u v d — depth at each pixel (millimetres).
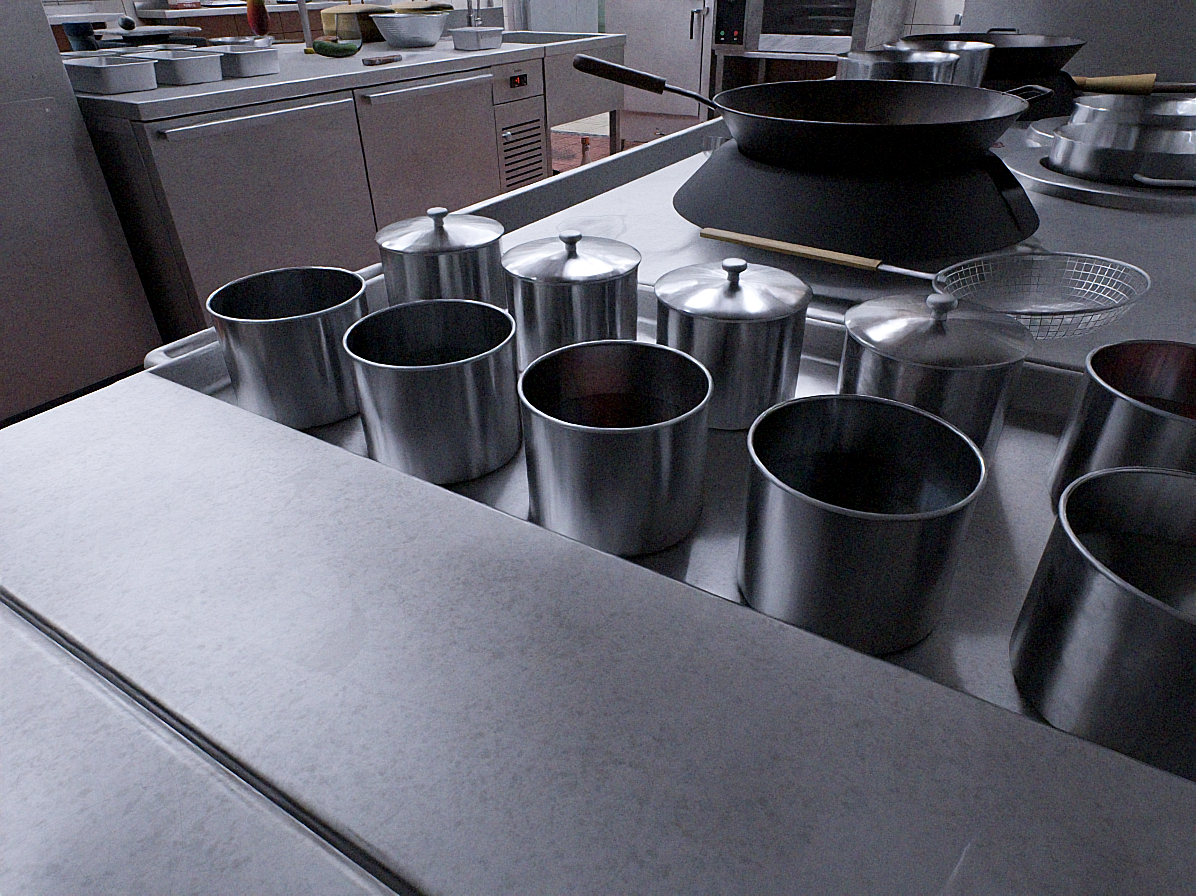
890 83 1285
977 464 416
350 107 2215
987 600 461
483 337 630
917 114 1258
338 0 4501
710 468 586
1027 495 552
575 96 3184
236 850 200
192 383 690
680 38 4523
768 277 632
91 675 253
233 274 2082
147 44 2399
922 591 404
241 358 612
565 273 657
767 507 413
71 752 226
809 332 735
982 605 458
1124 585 328
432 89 2461
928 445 461
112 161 1924
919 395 525
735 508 543
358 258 2435
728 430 634
